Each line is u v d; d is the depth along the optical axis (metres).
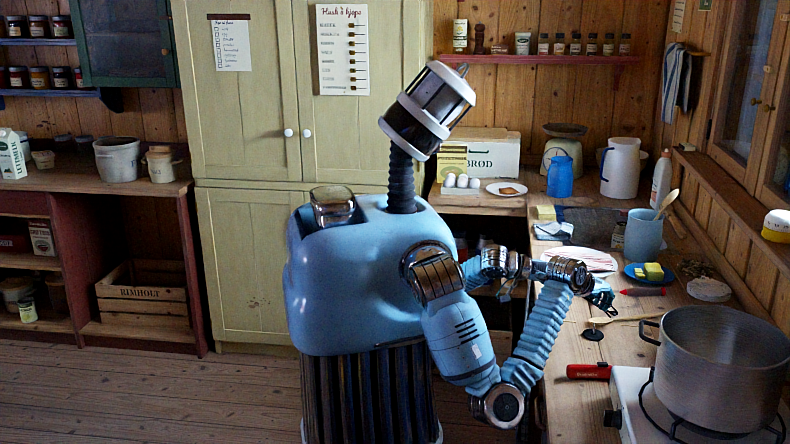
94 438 2.563
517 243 3.188
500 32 2.852
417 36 2.443
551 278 1.405
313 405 1.485
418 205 1.499
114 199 3.390
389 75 2.518
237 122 2.683
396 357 1.462
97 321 3.231
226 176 2.770
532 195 2.605
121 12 2.752
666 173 2.359
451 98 1.341
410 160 1.417
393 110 1.361
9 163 2.907
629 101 2.871
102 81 2.868
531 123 2.977
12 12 3.169
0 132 2.874
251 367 3.017
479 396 1.278
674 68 2.270
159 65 3.131
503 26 2.842
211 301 3.006
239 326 3.039
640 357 1.507
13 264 3.069
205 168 2.772
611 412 1.224
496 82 2.933
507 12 2.819
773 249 1.406
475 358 1.252
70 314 3.300
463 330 1.247
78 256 3.117
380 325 1.384
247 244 2.878
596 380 1.424
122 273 3.356
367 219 1.380
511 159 2.779
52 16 3.023
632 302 1.757
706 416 1.093
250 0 2.498
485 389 1.277
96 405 2.760
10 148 2.885
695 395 1.093
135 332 3.129
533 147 3.009
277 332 3.018
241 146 2.717
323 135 2.645
